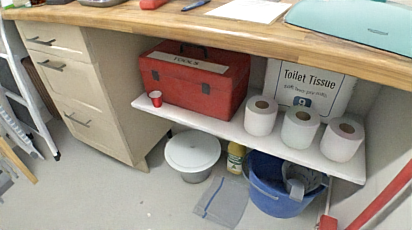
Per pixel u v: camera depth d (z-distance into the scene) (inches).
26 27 30.53
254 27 16.63
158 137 47.98
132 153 41.29
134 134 40.24
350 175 24.54
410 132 17.75
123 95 34.89
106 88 31.39
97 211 41.59
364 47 13.61
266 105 29.32
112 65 31.10
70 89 36.09
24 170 42.79
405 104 20.17
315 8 14.68
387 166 20.45
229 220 40.01
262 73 36.53
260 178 46.90
